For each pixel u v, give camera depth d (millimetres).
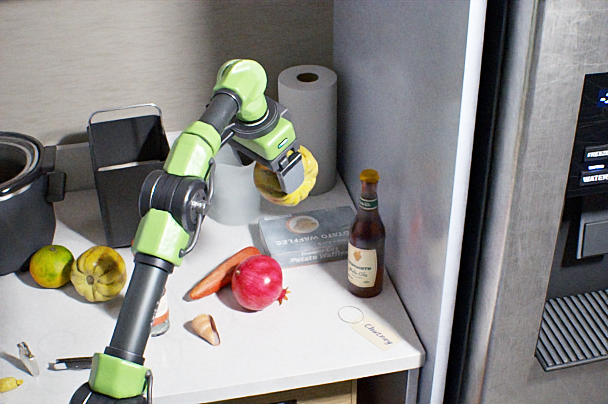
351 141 1715
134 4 1621
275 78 1772
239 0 1664
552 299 1389
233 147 1274
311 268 1579
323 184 1764
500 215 1165
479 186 1219
